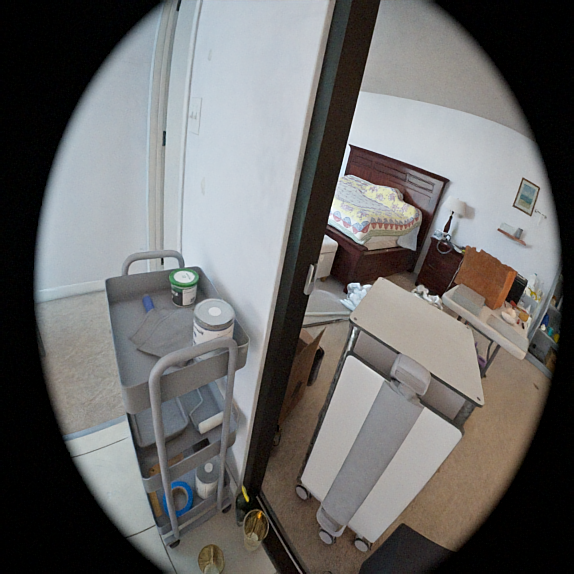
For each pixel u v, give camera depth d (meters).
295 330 0.686
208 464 0.896
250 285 0.703
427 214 4.027
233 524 0.940
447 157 3.790
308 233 0.552
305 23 0.435
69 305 1.559
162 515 0.798
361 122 4.916
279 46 0.498
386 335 0.713
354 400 0.681
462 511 1.176
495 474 1.403
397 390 0.586
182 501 0.862
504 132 3.077
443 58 2.256
